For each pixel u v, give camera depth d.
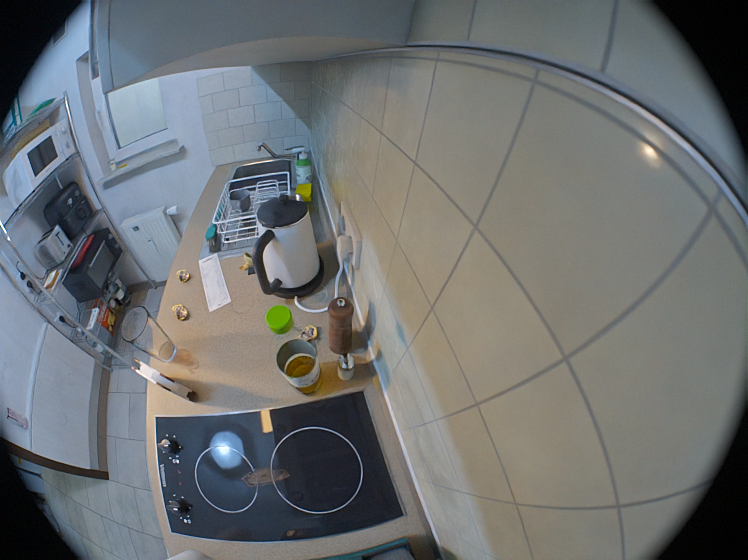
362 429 0.412
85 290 0.746
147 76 0.105
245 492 0.292
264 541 0.230
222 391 0.419
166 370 0.413
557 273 0.091
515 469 0.116
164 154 0.838
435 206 0.188
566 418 0.083
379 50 0.204
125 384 0.984
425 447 0.279
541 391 0.103
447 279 0.191
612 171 0.051
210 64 0.222
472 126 0.123
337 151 0.529
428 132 0.171
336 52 0.310
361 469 0.359
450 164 0.156
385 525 0.288
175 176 1.013
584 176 0.065
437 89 0.141
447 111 0.140
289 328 0.250
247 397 0.423
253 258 0.426
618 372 0.057
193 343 0.473
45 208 0.376
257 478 0.316
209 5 0.069
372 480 0.347
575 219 0.076
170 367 0.421
